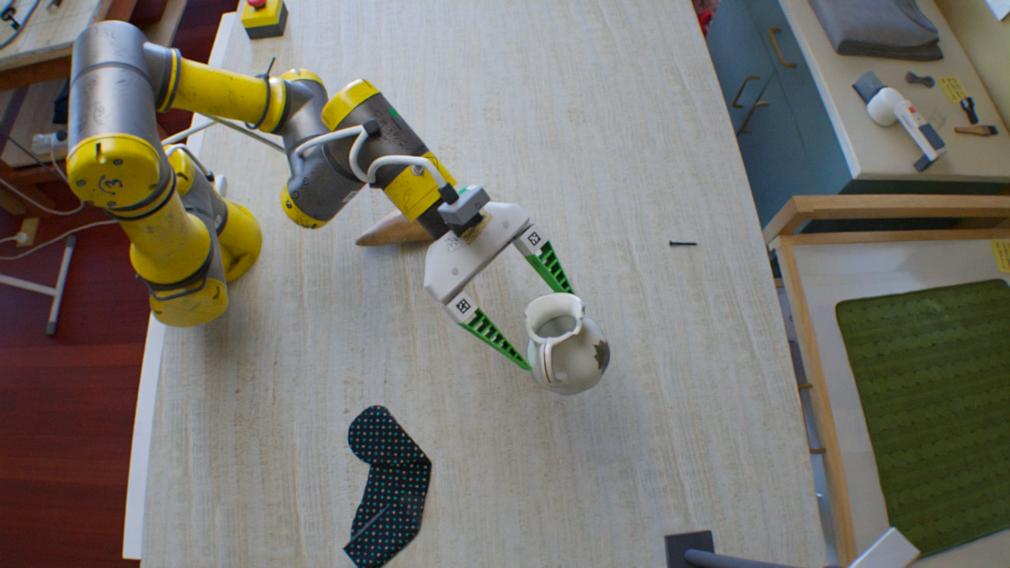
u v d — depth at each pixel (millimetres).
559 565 657
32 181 1680
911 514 784
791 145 1258
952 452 818
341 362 753
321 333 768
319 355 756
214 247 612
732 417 724
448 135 893
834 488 813
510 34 980
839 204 914
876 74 1090
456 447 711
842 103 1053
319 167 540
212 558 653
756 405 729
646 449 709
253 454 705
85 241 1828
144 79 440
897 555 311
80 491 1503
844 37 1064
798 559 652
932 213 938
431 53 962
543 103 918
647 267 806
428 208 534
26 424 1575
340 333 768
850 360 882
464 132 895
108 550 1442
